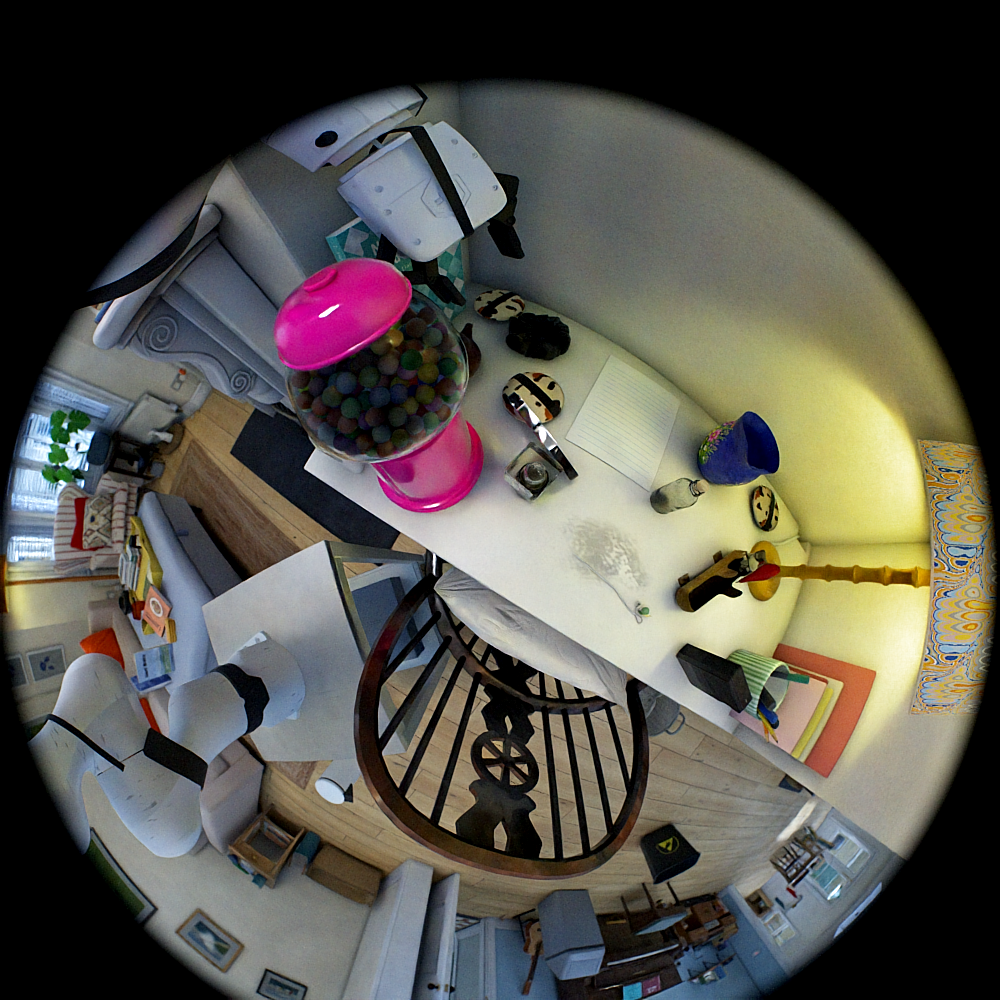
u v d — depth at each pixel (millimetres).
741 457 242
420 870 1151
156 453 1035
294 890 755
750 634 362
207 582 739
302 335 74
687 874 1325
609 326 308
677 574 353
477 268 288
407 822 167
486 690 448
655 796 1228
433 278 136
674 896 1100
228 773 839
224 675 252
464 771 1185
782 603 362
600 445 342
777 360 161
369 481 339
